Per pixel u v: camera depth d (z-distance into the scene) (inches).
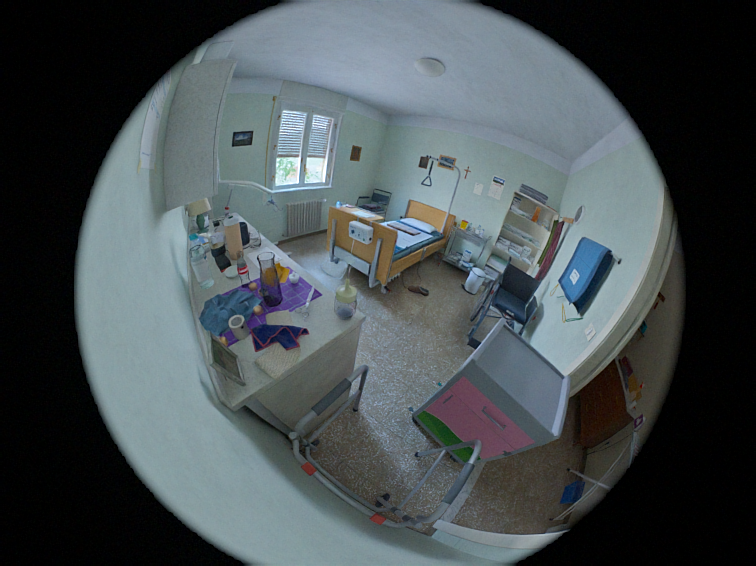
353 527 7.57
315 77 48.71
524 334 66.07
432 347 70.30
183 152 10.24
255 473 6.55
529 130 53.72
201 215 38.64
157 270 8.23
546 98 20.26
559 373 24.35
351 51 27.57
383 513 21.89
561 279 44.02
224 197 67.81
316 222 127.13
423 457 36.45
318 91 64.22
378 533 8.37
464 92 47.58
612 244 20.05
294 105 64.31
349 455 34.95
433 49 21.52
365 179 144.48
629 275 12.60
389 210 159.14
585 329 25.30
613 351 14.89
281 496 6.16
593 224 31.37
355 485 28.14
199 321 18.94
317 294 29.97
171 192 12.10
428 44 19.15
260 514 2.65
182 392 5.61
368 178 146.37
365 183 147.33
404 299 91.87
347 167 122.86
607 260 21.28
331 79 53.04
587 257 29.14
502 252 113.64
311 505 8.00
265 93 45.00
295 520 4.07
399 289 97.92
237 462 5.84
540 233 90.18
